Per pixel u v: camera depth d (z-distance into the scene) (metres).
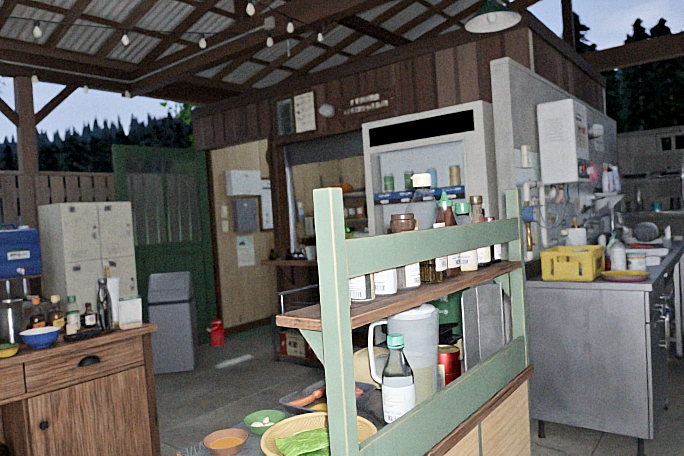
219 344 5.161
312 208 6.802
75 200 4.448
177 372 4.308
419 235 0.949
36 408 2.047
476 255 1.238
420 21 5.611
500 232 1.273
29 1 3.851
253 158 6.002
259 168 6.072
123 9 4.306
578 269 2.498
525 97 2.820
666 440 2.516
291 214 4.879
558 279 2.563
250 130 4.899
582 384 2.493
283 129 4.591
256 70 6.030
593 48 42.557
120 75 4.845
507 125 2.641
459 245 1.083
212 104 5.200
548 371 2.594
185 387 3.894
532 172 2.860
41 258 4.207
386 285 0.944
